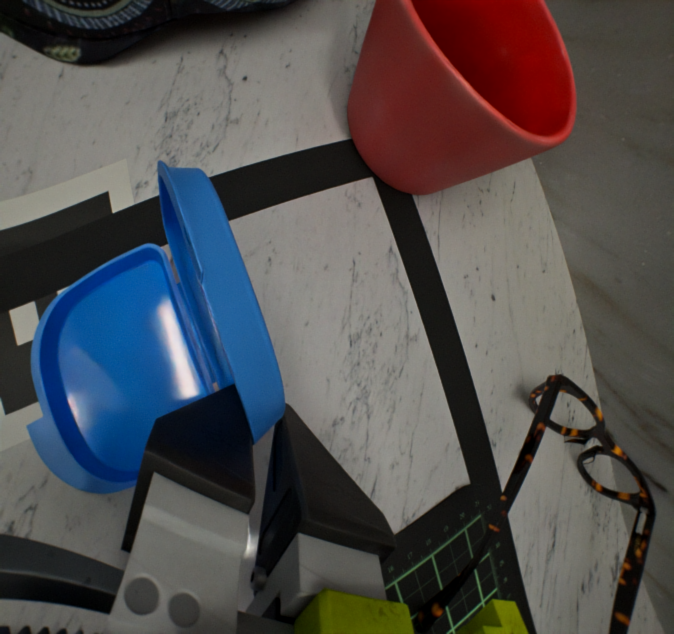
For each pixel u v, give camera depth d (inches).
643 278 8.67
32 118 6.15
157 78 7.20
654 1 7.00
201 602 2.44
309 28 8.77
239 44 8.01
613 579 10.18
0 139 5.91
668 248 7.91
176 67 7.39
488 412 9.00
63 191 6.22
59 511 5.47
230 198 7.46
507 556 8.57
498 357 9.34
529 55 7.18
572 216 10.33
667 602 10.25
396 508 7.79
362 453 7.70
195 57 7.58
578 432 9.07
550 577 9.18
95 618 5.42
